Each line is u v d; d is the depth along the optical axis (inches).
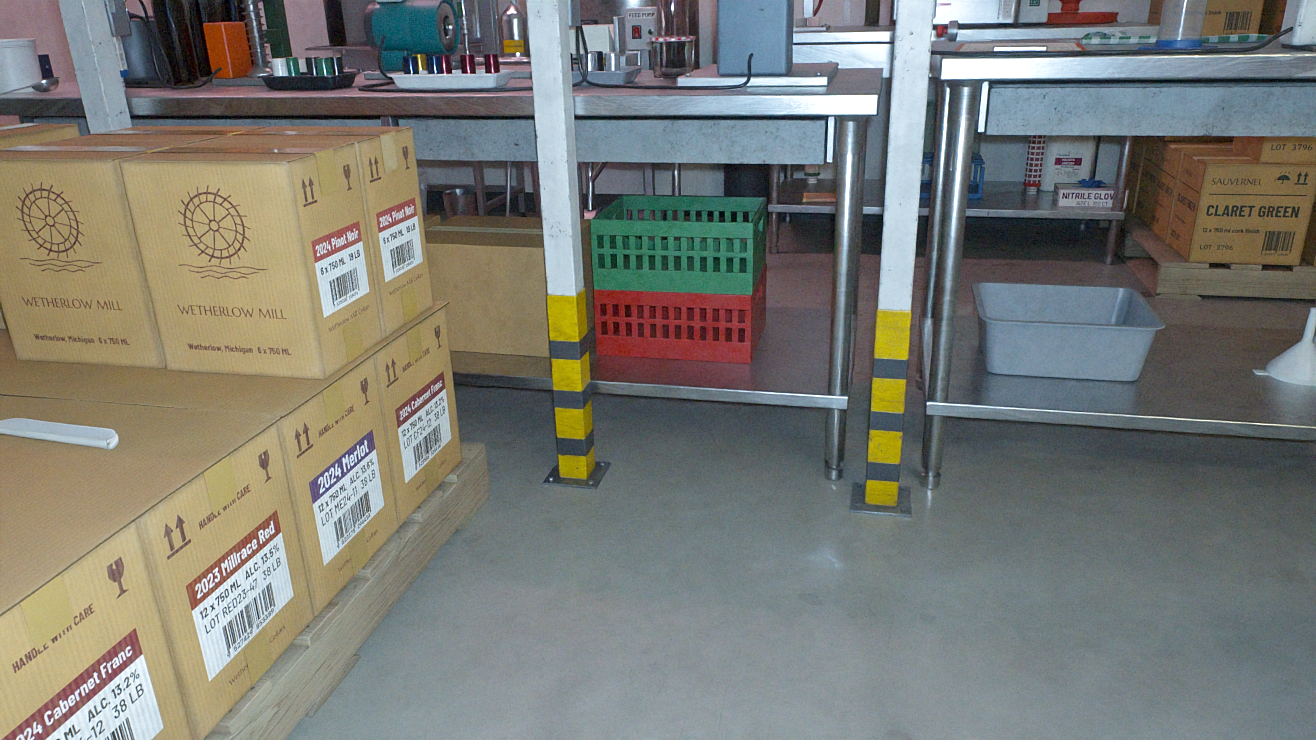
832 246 153.72
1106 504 74.97
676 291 82.69
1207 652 58.08
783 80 72.80
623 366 83.93
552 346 76.52
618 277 83.33
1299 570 65.92
